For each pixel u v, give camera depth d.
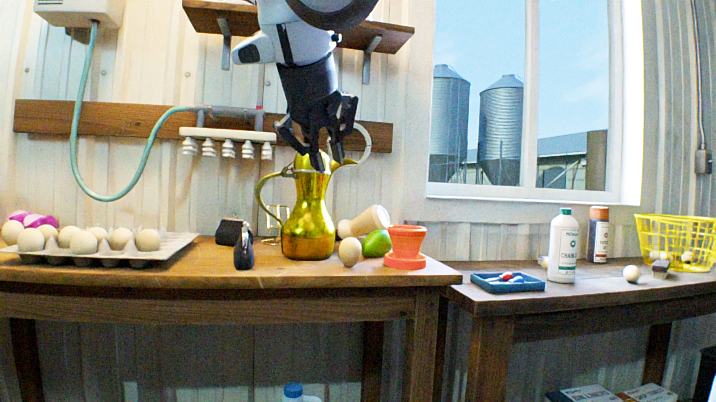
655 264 0.987
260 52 0.445
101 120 0.918
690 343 1.498
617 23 1.420
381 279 0.657
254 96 1.028
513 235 1.248
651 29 1.345
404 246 0.719
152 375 1.005
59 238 0.601
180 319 0.620
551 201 1.232
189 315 0.624
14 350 0.842
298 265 0.700
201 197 1.023
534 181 1.342
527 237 1.239
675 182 1.425
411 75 1.123
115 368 0.978
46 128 0.885
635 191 1.367
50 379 0.937
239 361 1.050
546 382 1.307
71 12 0.811
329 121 0.527
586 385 1.350
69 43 0.923
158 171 0.995
